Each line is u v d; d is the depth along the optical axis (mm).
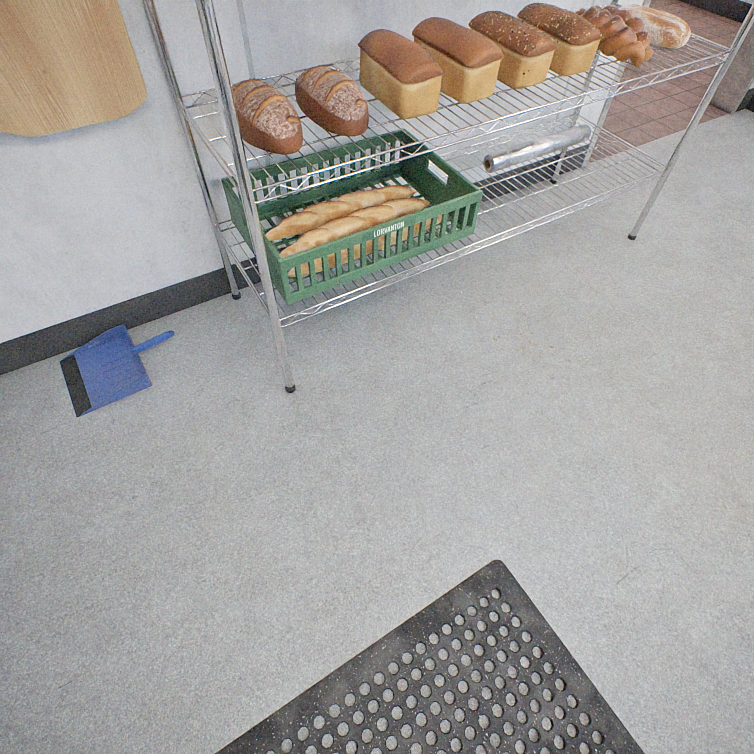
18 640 1027
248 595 1089
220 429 1347
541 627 1055
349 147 1428
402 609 1078
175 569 1120
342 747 920
